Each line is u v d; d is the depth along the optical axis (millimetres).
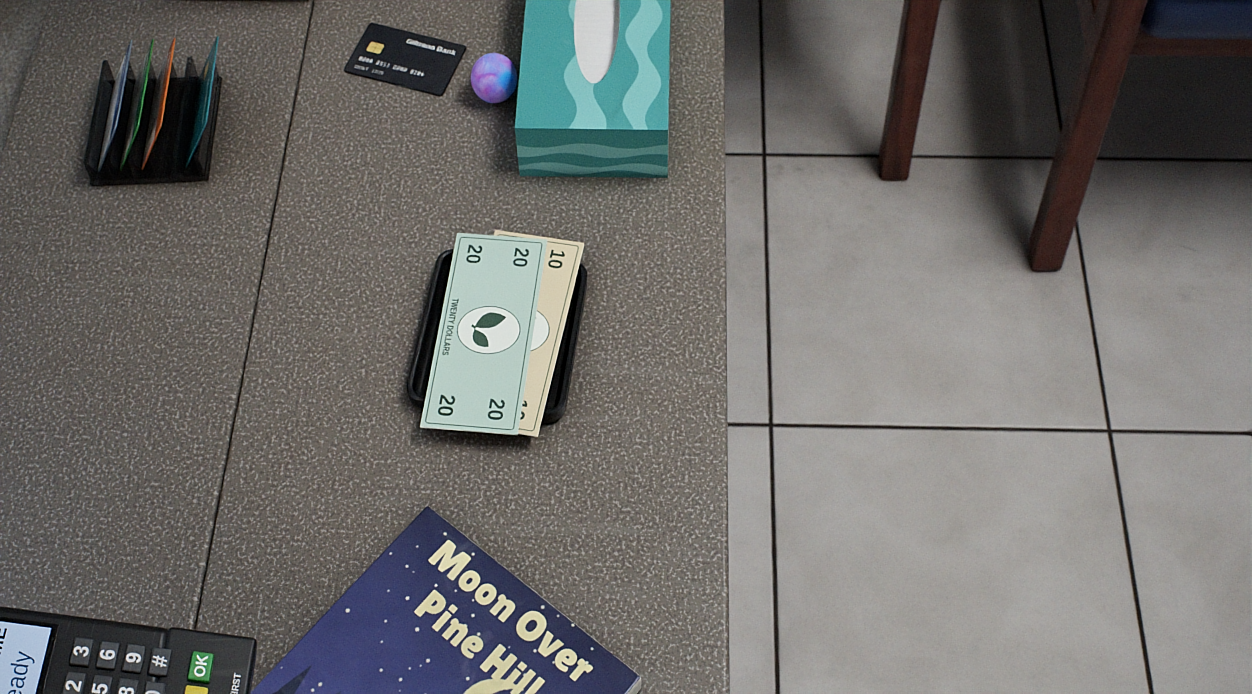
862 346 2079
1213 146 2254
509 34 1275
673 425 1073
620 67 1184
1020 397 2032
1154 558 1905
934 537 1926
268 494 1050
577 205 1178
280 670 964
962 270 2143
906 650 1847
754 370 2062
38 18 1380
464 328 1099
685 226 1165
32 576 1020
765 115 2301
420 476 1055
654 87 1173
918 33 2008
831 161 2252
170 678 870
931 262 2152
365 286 1141
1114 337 2080
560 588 1009
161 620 1002
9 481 1059
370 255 1156
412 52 1264
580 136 1158
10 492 1054
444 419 1059
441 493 1048
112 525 1039
